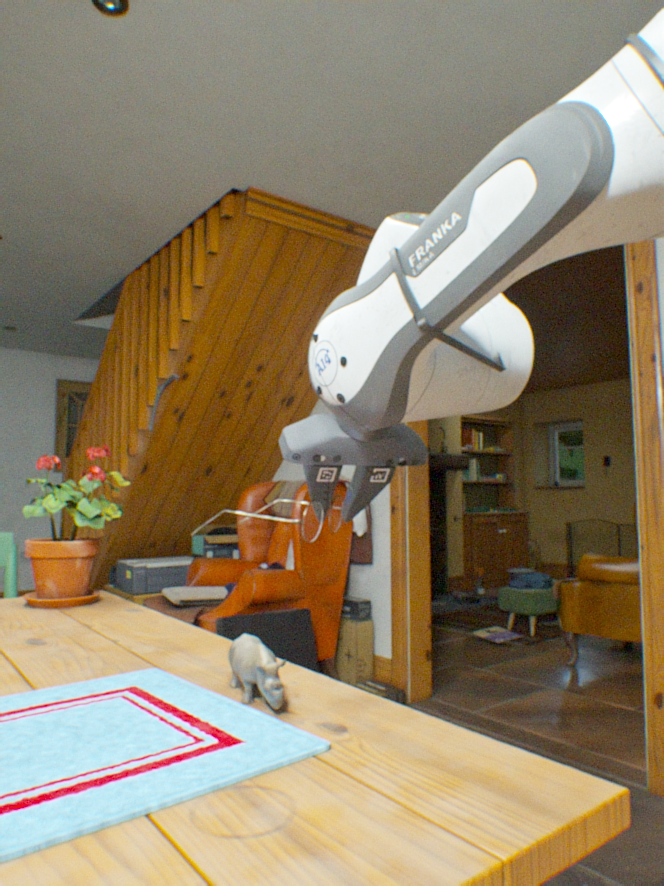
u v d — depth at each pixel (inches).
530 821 15.41
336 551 118.12
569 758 88.24
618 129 11.43
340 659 120.95
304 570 113.06
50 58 69.15
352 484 27.23
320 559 115.51
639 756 88.39
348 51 68.63
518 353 18.26
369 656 118.95
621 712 106.92
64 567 46.04
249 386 128.32
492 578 253.49
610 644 156.70
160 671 28.55
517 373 18.46
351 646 118.49
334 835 14.86
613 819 16.49
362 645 118.12
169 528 150.87
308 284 116.01
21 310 164.05
